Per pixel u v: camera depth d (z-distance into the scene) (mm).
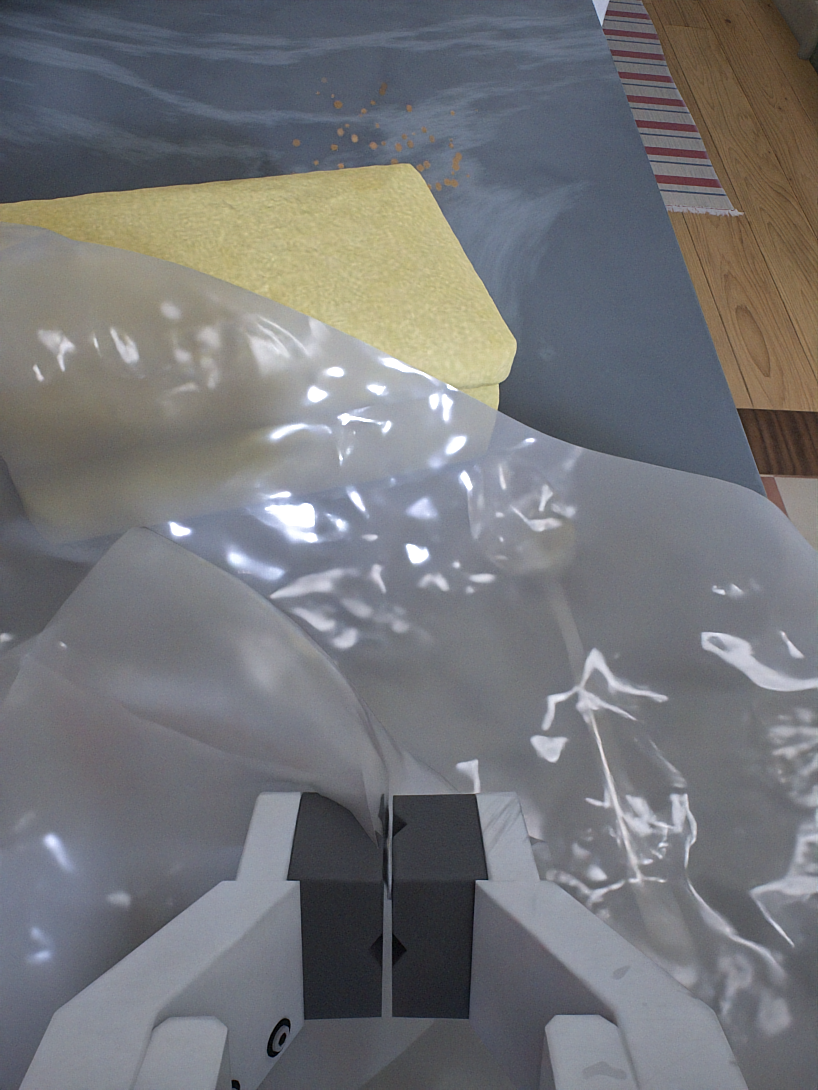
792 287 1827
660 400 276
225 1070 62
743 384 1636
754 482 260
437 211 238
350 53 376
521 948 75
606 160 352
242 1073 77
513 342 212
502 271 303
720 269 1833
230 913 76
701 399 278
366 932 83
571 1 431
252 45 371
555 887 80
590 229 323
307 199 228
